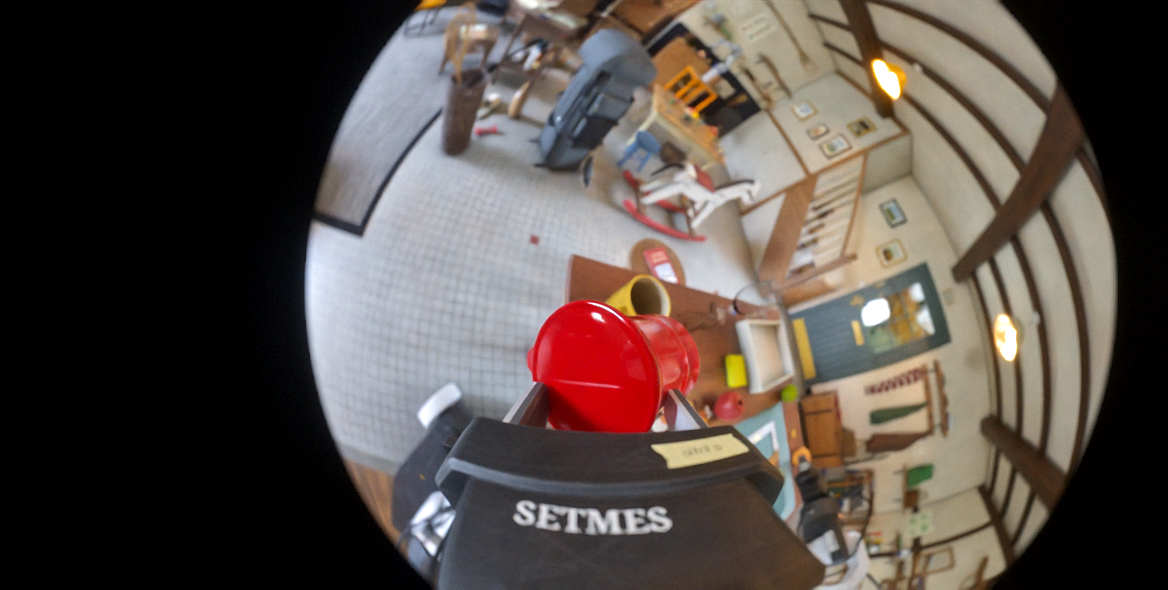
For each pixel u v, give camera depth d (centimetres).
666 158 204.7
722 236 249.6
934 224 213.4
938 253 208.1
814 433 239.9
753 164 320.4
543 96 107.3
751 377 63.5
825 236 319.8
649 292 39.4
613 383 10.2
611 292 40.2
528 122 96.0
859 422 238.3
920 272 223.8
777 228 278.6
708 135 203.8
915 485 143.9
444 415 29.4
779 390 78.2
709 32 190.9
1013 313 85.2
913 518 120.1
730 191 160.8
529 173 94.5
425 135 36.1
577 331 10.9
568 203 112.9
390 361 22.4
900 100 148.5
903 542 91.6
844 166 235.3
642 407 9.9
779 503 53.4
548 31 57.4
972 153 85.6
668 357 13.9
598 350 10.6
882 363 238.6
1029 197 34.2
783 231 272.6
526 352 74.9
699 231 215.4
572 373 10.5
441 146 45.7
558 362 10.7
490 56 60.2
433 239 47.8
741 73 260.1
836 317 292.3
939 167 152.5
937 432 163.6
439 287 48.7
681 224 195.9
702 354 53.7
